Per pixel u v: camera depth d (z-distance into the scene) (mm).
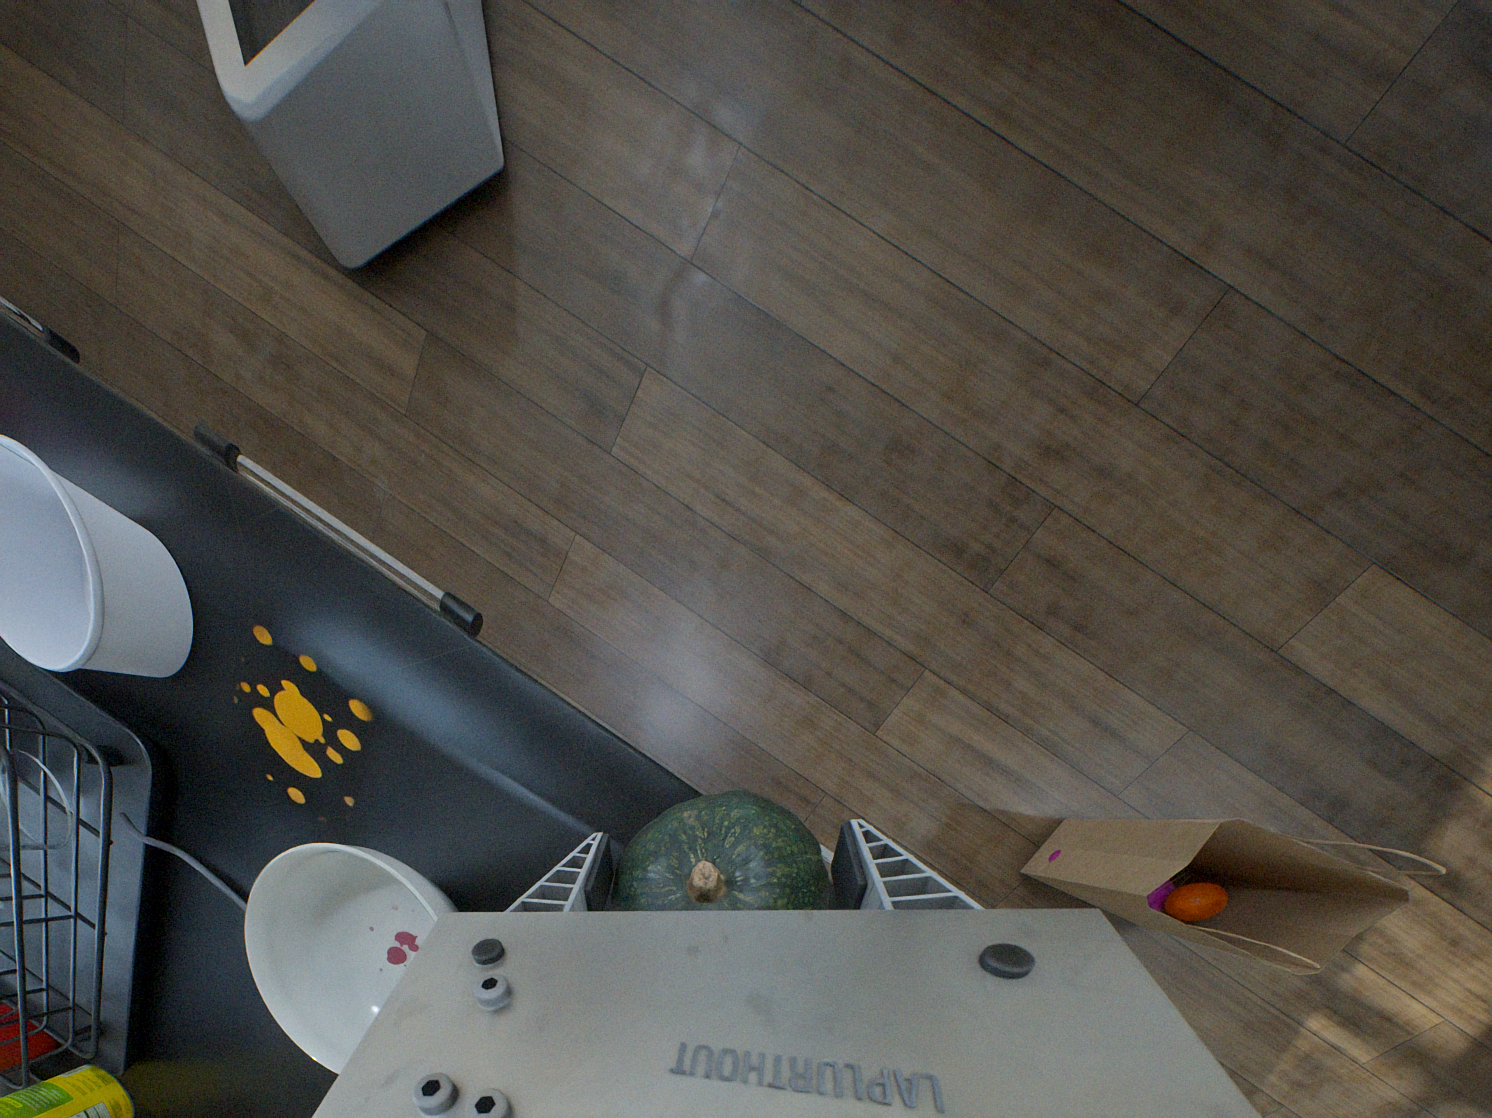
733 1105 61
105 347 1065
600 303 828
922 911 78
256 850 344
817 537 862
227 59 668
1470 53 558
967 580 830
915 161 688
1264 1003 931
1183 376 693
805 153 712
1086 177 656
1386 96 580
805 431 817
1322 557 718
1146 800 870
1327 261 630
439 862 308
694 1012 72
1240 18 587
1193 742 827
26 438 280
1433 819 784
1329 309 642
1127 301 683
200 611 290
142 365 1058
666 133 741
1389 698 750
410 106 699
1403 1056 903
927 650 877
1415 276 617
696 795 253
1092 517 765
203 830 351
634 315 822
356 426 991
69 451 276
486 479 963
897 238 717
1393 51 570
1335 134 597
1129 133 635
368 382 958
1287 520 715
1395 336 636
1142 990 62
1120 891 719
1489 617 697
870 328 756
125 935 410
